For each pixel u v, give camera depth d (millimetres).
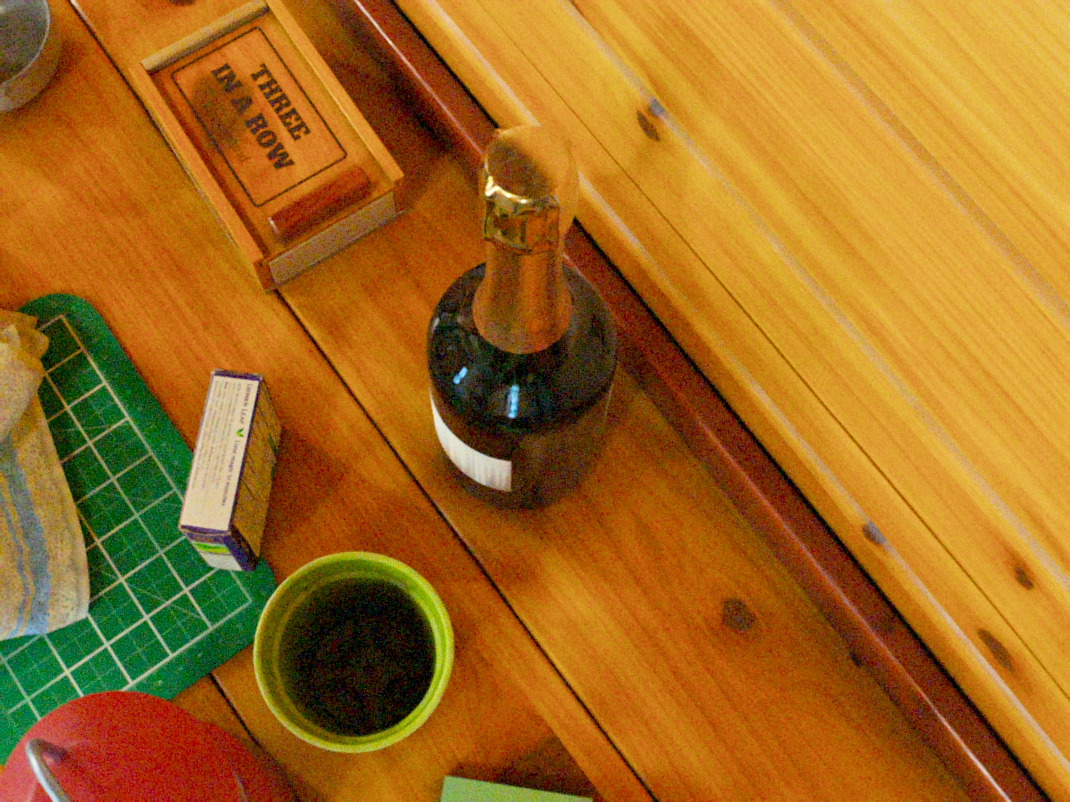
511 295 542
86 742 522
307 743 710
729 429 720
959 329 476
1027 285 425
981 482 536
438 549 746
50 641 721
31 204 811
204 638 724
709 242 623
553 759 710
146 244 803
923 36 394
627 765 713
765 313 616
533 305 550
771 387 663
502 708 719
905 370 531
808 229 531
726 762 712
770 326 620
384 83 842
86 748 521
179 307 790
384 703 715
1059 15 339
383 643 726
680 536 752
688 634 734
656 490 760
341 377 781
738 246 598
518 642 731
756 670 728
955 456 541
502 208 470
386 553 745
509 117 756
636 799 704
